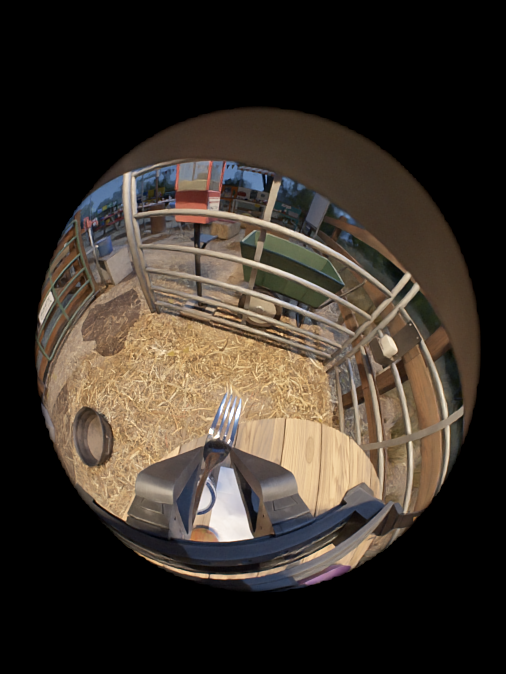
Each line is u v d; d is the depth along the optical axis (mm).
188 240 2316
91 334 798
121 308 1064
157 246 636
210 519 176
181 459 65
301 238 543
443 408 202
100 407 579
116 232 2517
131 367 828
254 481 54
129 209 404
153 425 691
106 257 880
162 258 1739
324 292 740
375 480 272
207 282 829
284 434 332
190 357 1023
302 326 1558
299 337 1444
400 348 525
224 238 2586
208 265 1833
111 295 1111
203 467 243
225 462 262
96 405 568
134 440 591
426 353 360
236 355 1139
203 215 507
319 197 2422
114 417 601
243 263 702
